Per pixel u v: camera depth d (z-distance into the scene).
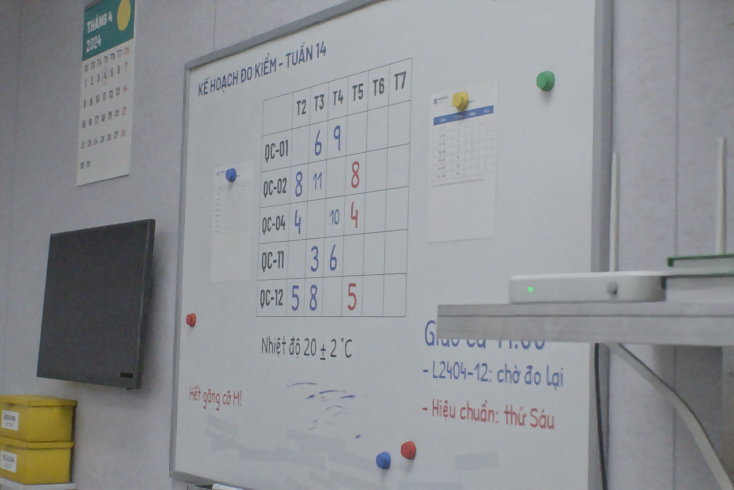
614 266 1.288
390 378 1.791
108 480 2.646
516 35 1.606
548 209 1.535
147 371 2.516
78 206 2.893
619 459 1.426
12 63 3.369
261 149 2.154
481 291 1.632
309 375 1.975
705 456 1.280
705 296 0.993
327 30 1.996
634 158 1.436
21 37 3.320
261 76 2.170
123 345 2.468
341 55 1.957
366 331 1.849
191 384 2.321
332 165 1.958
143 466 2.503
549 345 1.518
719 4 1.346
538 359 1.532
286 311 2.048
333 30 1.981
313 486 1.945
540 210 1.547
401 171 1.801
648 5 1.433
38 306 3.076
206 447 2.254
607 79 1.468
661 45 1.413
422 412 1.722
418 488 1.719
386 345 1.804
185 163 2.397
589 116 1.485
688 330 0.967
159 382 2.466
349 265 1.899
